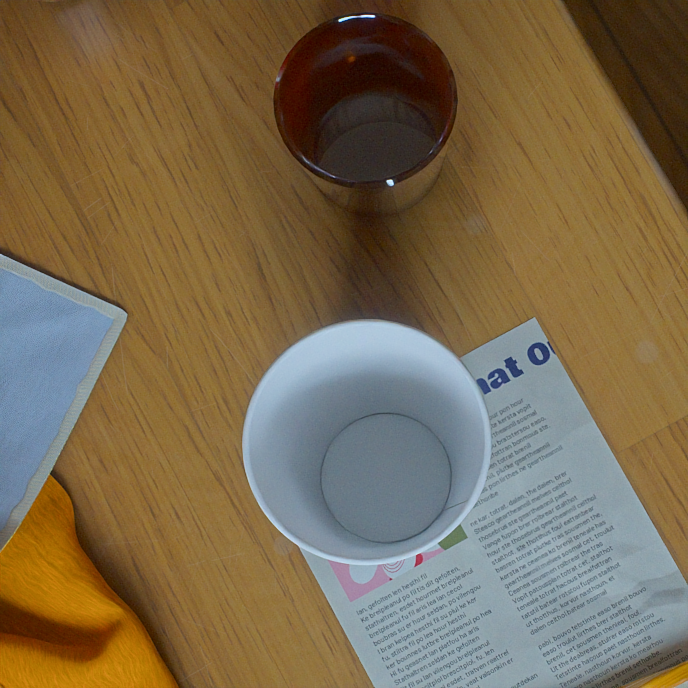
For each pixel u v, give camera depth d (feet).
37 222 2.206
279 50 2.241
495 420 2.166
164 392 2.173
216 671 2.120
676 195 2.218
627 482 2.154
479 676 2.118
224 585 2.136
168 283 2.194
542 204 2.210
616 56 3.781
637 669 2.119
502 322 2.186
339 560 1.750
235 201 2.210
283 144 2.222
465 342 2.182
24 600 2.110
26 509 2.123
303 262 2.198
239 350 2.181
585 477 2.155
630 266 2.197
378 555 1.789
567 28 2.245
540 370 2.176
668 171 3.741
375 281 2.194
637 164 2.218
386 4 2.250
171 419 2.168
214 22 2.247
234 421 2.167
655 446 2.162
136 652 2.073
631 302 2.190
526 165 2.217
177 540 2.145
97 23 2.246
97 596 2.088
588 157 2.219
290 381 1.847
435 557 2.140
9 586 2.114
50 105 2.230
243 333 2.184
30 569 2.102
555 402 2.170
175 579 2.137
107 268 2.197
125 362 2.179
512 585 2.135
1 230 2.205
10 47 2.242
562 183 2.214
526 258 2.199
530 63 2.238
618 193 2.212
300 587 2.136
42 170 2.217
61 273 2.196
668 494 2.153
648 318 2.187
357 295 2.192
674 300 2.191
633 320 2.187
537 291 2.192
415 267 2.197
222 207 2.209
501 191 2.212
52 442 2.153
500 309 2.189
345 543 1.945
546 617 2.129
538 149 2.221
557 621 2.128
